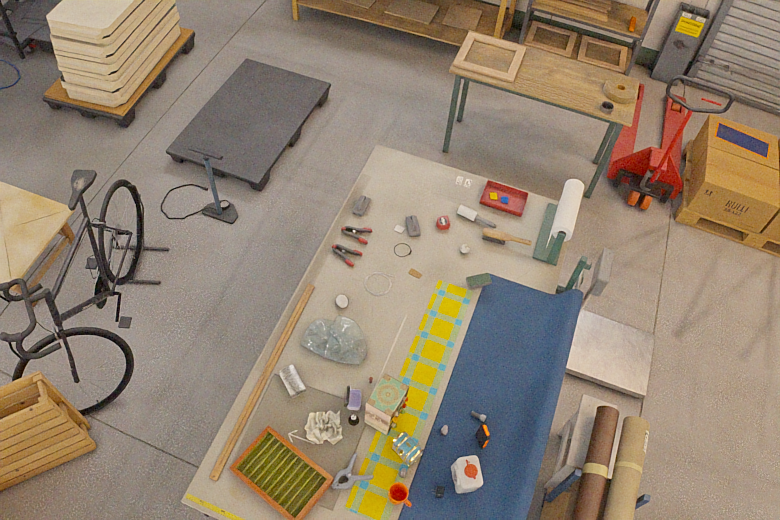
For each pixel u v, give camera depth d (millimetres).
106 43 4388
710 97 5338
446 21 5424
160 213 4369
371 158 3565
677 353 3879
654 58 5428
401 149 4796
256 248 4227
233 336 3847
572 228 3011
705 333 3968
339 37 5572
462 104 4843
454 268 3158
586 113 4022
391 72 5313
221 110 4786
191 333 3847
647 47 5374
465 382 2807
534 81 4089
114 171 4580
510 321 2993
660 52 5279
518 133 4947
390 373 2823
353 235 3225
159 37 4965
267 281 4082
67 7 4434
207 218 4357
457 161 4746
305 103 4857
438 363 2858
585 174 4725
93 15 4374
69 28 4335
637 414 3640
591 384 3744
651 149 4289
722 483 3404
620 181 4621
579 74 4157
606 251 3253
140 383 3645
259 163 4483
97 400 3481
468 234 3282
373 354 2874
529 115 5074
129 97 4809
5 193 3956
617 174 4545
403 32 5648
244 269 4128
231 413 2688
